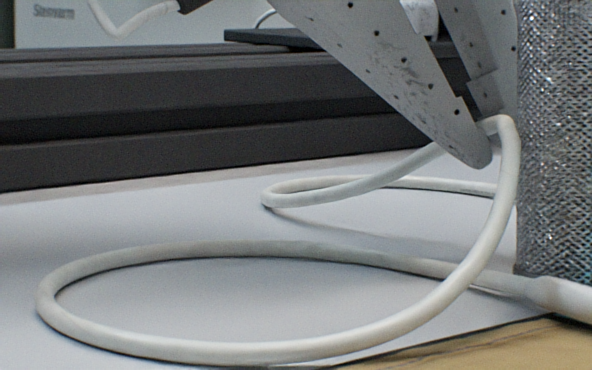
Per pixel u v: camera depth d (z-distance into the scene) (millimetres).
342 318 299
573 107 309
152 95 485
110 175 477
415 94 340
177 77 491
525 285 306
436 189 473
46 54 541
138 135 484
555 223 314
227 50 601
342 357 269
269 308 306
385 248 374
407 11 586
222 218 414
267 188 442
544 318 299
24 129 460
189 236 385
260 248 358
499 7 353
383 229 402
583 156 337
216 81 504
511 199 296
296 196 407
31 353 267
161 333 283
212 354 259
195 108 508
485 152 349
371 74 344
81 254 359
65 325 277
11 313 297
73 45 1900
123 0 1792
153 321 293
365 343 262
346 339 260
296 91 531
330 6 330
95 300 310
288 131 531
